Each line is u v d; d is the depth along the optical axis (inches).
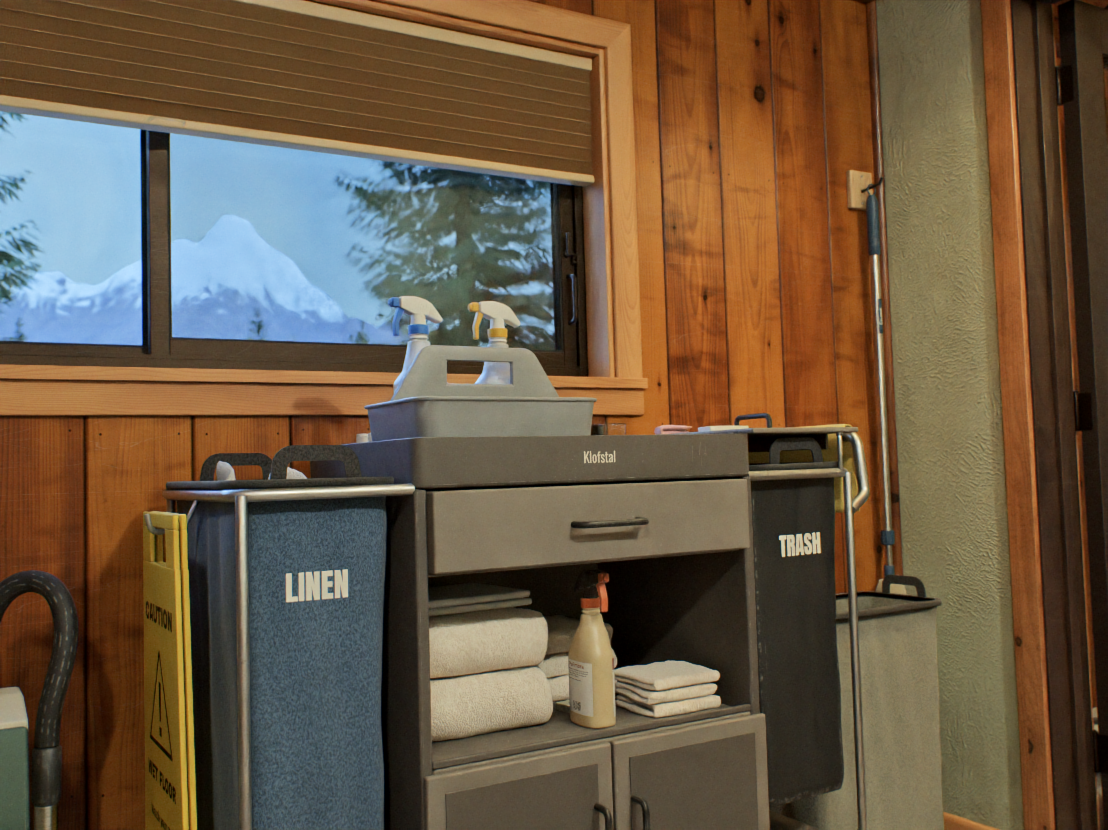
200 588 64.33
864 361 110.19
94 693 71.05
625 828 66.09
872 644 93.56
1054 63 101.96
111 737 71.42
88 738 70.79
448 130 88.79
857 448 80.98
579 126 95.22
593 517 66.30
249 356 81.71
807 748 77.13
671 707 71.74
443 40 88.49
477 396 64.32
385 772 64.61
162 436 74.27
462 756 61.61
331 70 83.79
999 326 99.60
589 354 96.63
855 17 112.66
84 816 70.30
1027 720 97.01
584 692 69.29
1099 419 98.70
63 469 70.94
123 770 71.67
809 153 107.98
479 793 61.10
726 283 101.31
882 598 104.24
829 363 107.58
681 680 72.25
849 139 111.07
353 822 59.74
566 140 94.51
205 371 75.10
